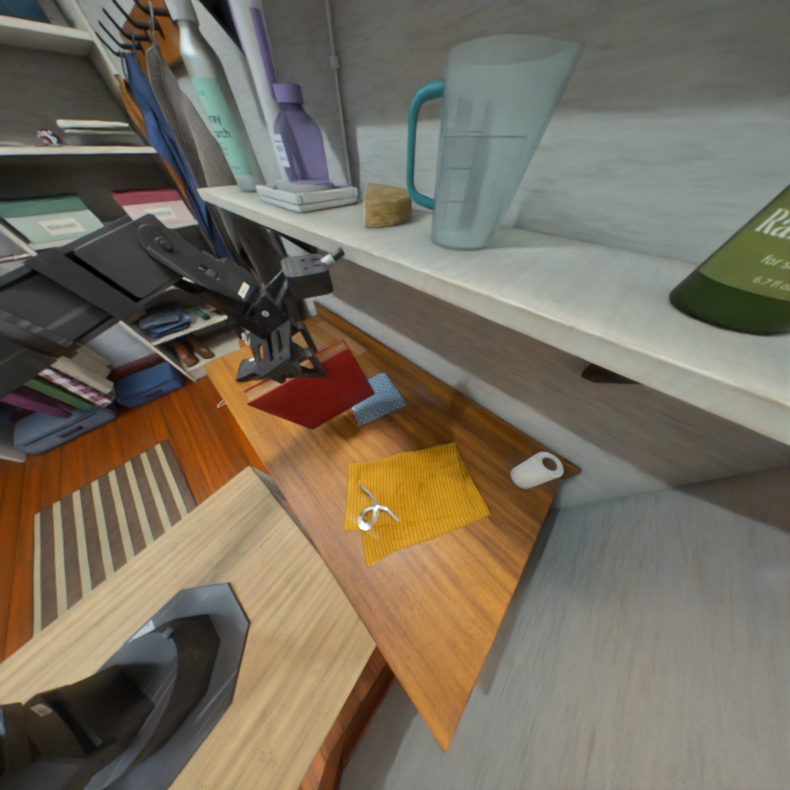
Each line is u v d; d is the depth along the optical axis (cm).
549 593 38.5
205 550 40.7
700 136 15.9
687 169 17.0
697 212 17.7
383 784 42.4
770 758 13.8
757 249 10.4
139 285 14.7
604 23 15.9
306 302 93.6
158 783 25.4
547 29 17.7
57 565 100.0
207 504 45.8
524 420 44.7
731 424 23.6
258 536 42.2
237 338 197.6
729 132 15.1
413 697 27.6
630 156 18.4
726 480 26.4
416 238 23.5
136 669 26.5
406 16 22.8
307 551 40.7
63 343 12.8
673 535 27.4
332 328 81.7
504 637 40.8
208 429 148.2
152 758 26.5
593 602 30.5
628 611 26.1
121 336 157.0
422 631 31.3
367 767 50.8
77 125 91.6
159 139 64.9
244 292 20.1
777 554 19.1
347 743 64.1
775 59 13.1
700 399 10.5
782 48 12.8
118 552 103.3
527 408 42.3
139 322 143.7
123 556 102.4
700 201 17.4
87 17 79.6
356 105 31.5
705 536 24.5
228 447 139.6
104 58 86.7
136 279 14.5
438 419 55.4
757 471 24.3
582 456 39.8
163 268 15.6
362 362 69.7
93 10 72.8
